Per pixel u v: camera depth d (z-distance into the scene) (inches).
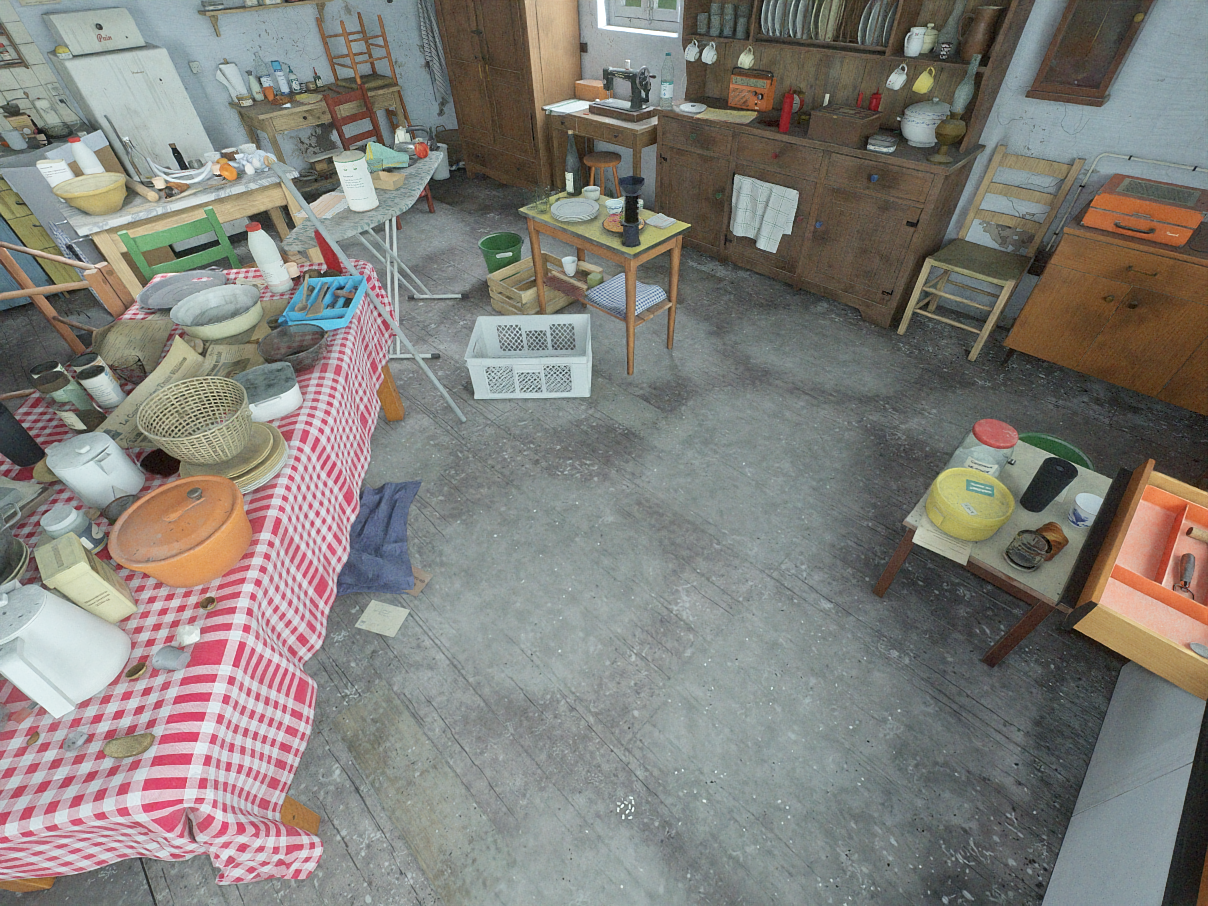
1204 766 35.17
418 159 117.58
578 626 76.52
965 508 63.67
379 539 88.07
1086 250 94.98
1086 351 102.39
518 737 66.42
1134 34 87.37
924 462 96.80
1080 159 101.28
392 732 67.31
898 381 113.27
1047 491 64.52
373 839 59.47
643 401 111.07
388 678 72.01
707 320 132.02
